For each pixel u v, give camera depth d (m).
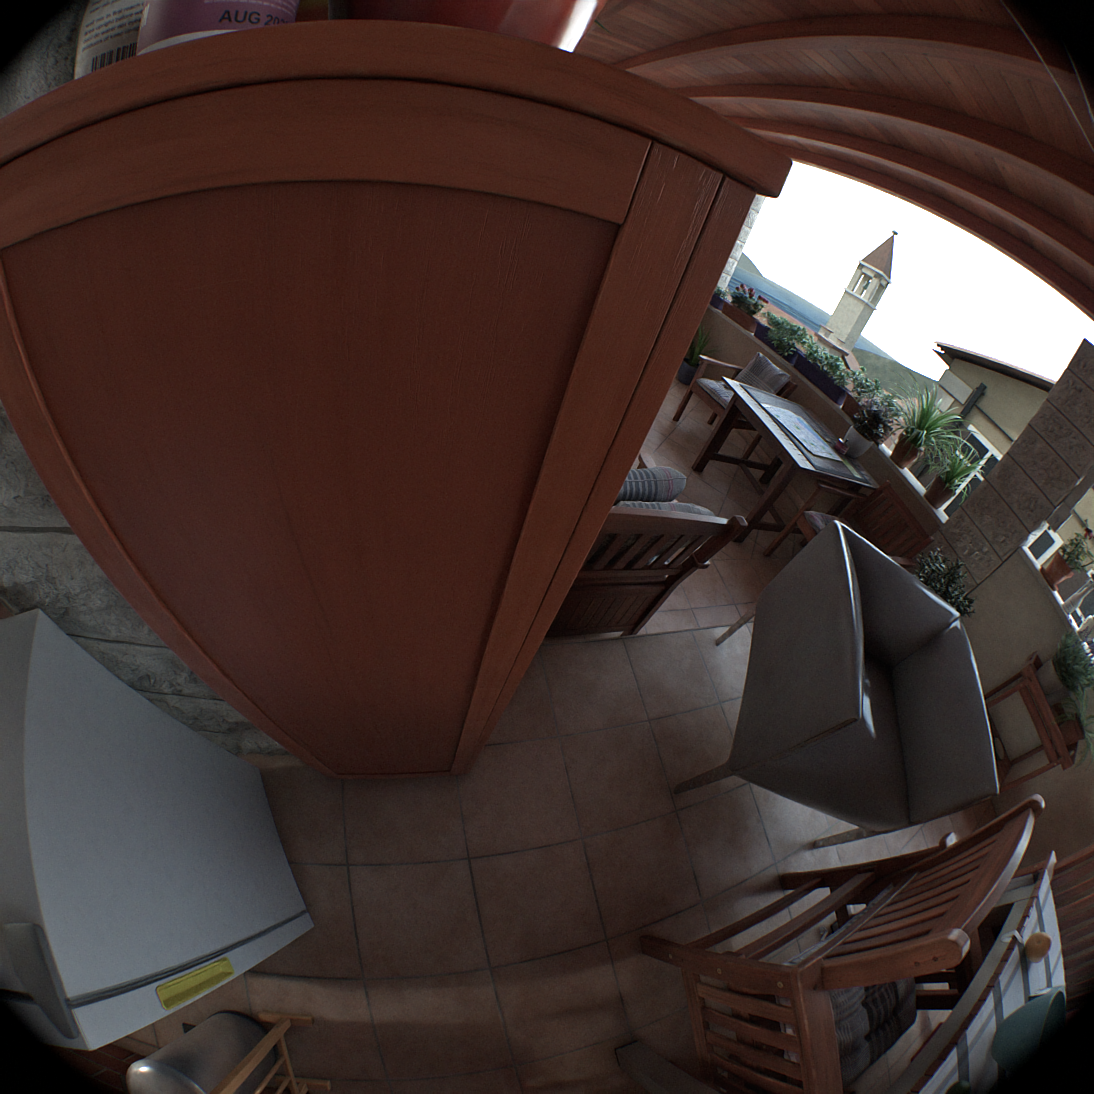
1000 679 1.311
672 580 1.428
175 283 0.104
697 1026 0.440
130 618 0.338
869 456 2.384
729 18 0.763
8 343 0.070
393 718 0.531
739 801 1.089
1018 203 0.630
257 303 0.126
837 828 1.039
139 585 0.219
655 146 0.106
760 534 2.636
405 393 0.178
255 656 0.336
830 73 0.830
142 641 0.389
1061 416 0.963
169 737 0.444
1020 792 0.972
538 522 0.260
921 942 0.200
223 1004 0.340
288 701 0.435
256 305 0.126
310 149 0.085
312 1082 0.259
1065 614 0.963
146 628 0.352
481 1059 0.438
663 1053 0.480
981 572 1.518
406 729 0.584
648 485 1.179
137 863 0.220
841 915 0.643
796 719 0.733
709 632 1.561
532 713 1.176
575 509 0.257
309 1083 0.253
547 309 0.161
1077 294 0.677
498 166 0.107
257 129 0.072
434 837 0.858
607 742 1.162
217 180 0.080
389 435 0.194
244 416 0.162
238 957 0.277
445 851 0.839
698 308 0.165
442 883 0.777
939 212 1.365
